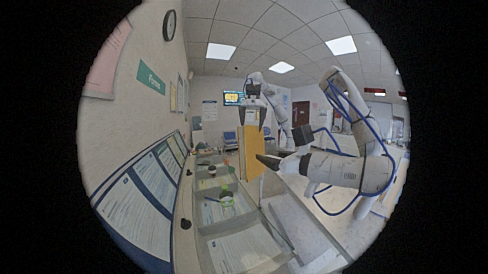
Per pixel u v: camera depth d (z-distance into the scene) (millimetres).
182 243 211
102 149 96
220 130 3465
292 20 718
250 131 387
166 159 571
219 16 728
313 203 380
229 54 1803
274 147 1775
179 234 249
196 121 3062
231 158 3104
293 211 842
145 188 257
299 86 3946
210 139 3366
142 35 160
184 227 288
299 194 470
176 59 880
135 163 260
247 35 1195
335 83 204
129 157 237
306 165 202
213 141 3423
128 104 236
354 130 143
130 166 223
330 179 149
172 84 875
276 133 4053
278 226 758
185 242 220
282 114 817
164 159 543
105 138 113
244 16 763
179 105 1295
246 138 365
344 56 1035
